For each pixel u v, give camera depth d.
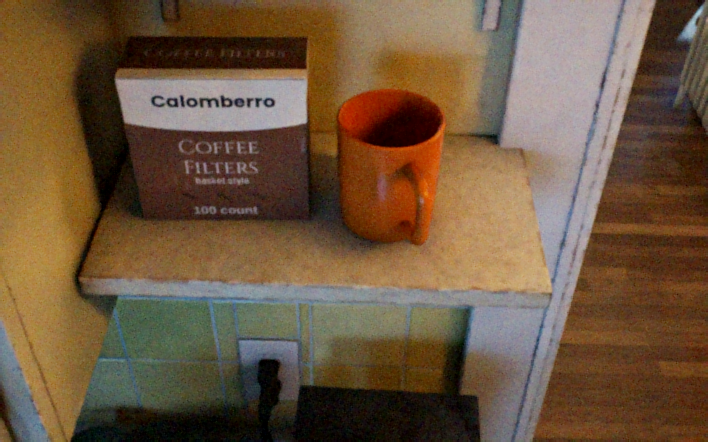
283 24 0.699
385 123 0.667
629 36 0.674
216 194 0.654
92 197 0.663
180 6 0.690
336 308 0.931
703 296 2.694
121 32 0.708
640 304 2.661
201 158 0.630
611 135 0.743
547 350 0.941
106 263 0.633
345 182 0.633
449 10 0.687
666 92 3.614
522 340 0.934
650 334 2.567
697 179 3.156
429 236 0.663
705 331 2.581
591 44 0.683
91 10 0.647
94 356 0.680
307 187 0.652
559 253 0.842
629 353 2.508
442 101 0.747
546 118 0.733
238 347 0.983
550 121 0.735
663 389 2.409
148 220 0.670
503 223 0.677
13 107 0.509
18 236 0.523
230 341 0.973
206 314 0.943
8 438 0.577
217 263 0.635
